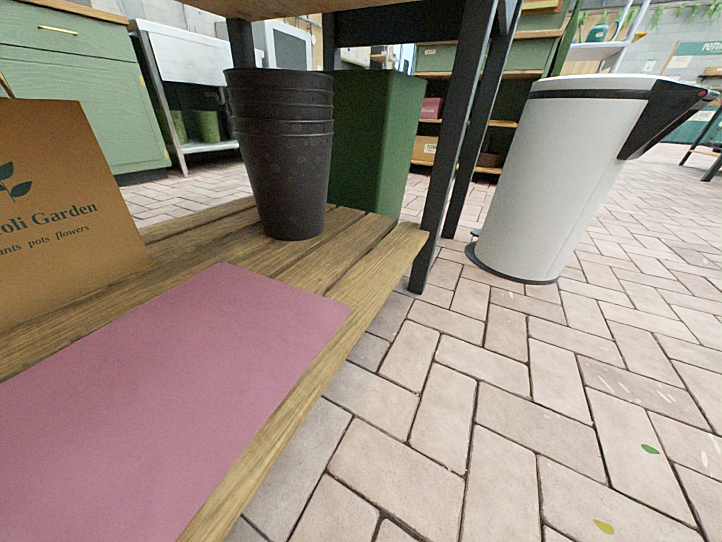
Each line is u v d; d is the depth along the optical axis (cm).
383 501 38.6
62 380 29.3
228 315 39.2
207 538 19.5
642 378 58.7
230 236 63.7
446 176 62.0
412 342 65.3
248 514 36.9
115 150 156.8
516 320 73.7
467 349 64.0
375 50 488.1
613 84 59.3
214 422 26.0
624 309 79.8
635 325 73.8
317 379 31.2
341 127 81.4
